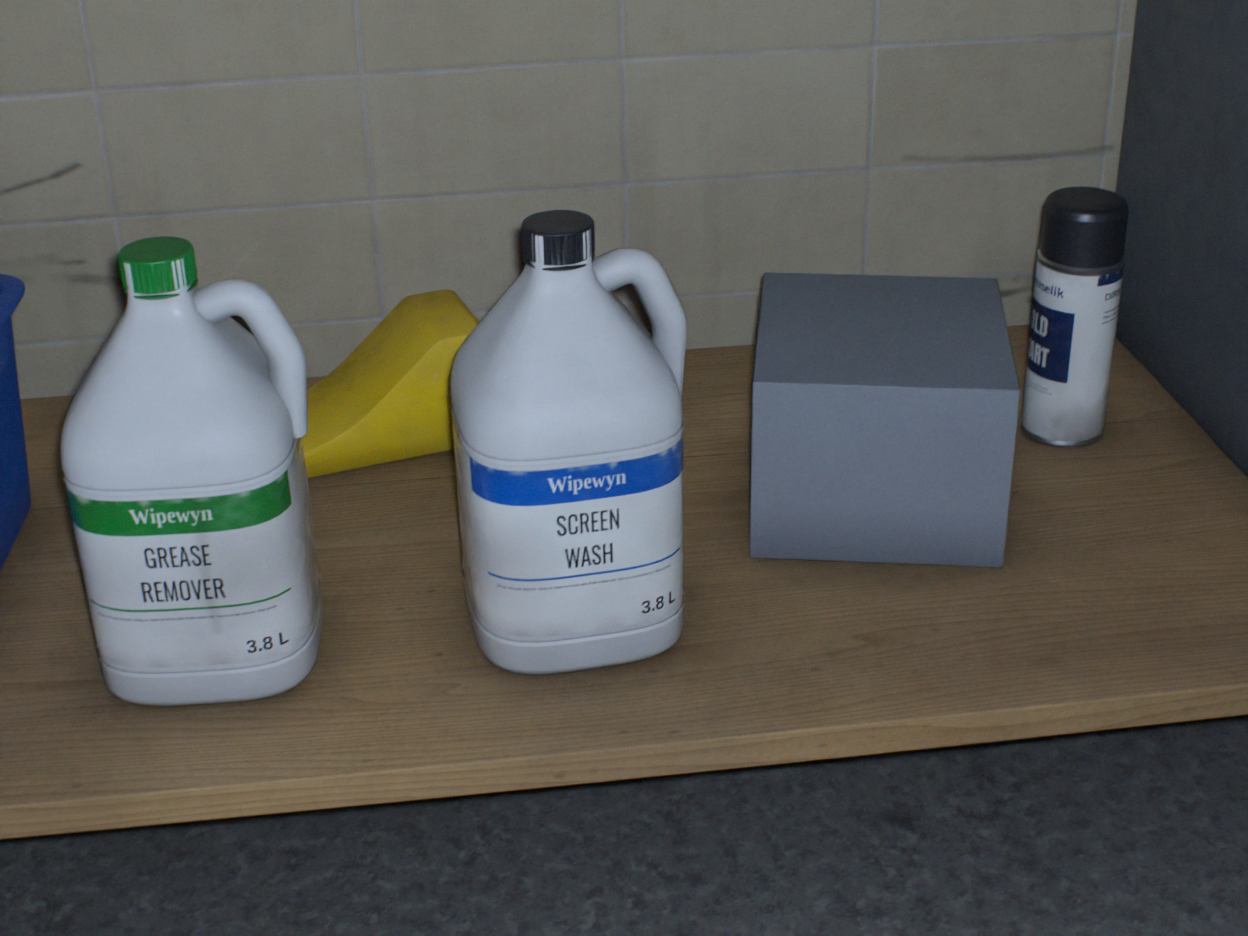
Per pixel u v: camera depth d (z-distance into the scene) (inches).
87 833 50.07
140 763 41.23
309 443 53.50
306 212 58.64
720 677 43.91
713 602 47.00
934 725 42.37
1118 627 45.51
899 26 58.33
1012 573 47.97
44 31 54.67
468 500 42.77
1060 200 51.68
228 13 55.19
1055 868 47.97
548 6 56.44
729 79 58.42
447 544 49.97
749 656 44.71
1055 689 43.14
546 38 56.93
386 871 48.45
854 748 42.37
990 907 46.67
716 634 45.63
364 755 41.37
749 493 52.26
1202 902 46.61
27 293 58.66
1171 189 56.31
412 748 41.58
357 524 51.09
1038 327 53.32
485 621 43.80
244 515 40.74
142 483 39.99
